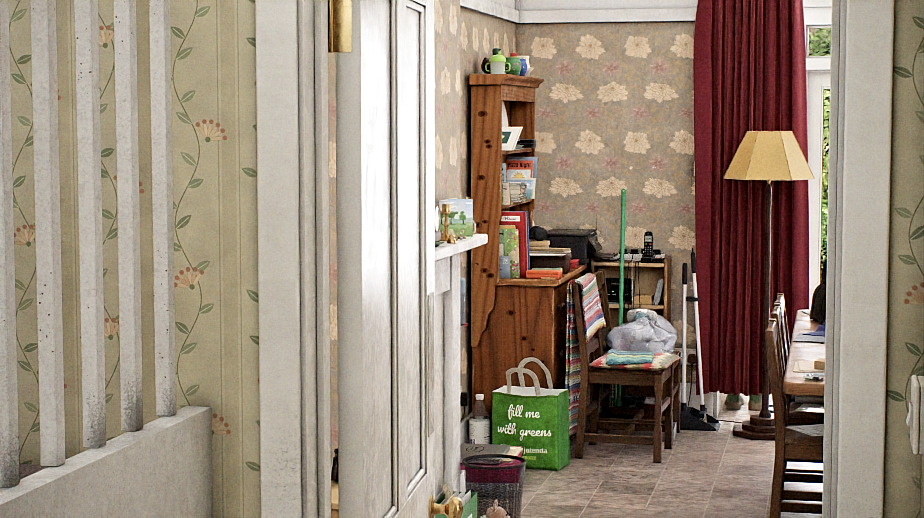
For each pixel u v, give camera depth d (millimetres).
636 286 9255
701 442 8574
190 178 2459
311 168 2450
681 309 9239
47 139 2017
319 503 2509
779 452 6315
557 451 7874
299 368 2437
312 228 2460
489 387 8193
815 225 10454
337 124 2538
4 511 1862
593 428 8494
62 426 2062
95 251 2146
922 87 2218
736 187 8996
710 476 7757
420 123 3162
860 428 2258
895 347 2254
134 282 2268
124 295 2271
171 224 2391
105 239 2498
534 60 9306
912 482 2263
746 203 9024
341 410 2575
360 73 2527
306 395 2449
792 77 8849
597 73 9234
